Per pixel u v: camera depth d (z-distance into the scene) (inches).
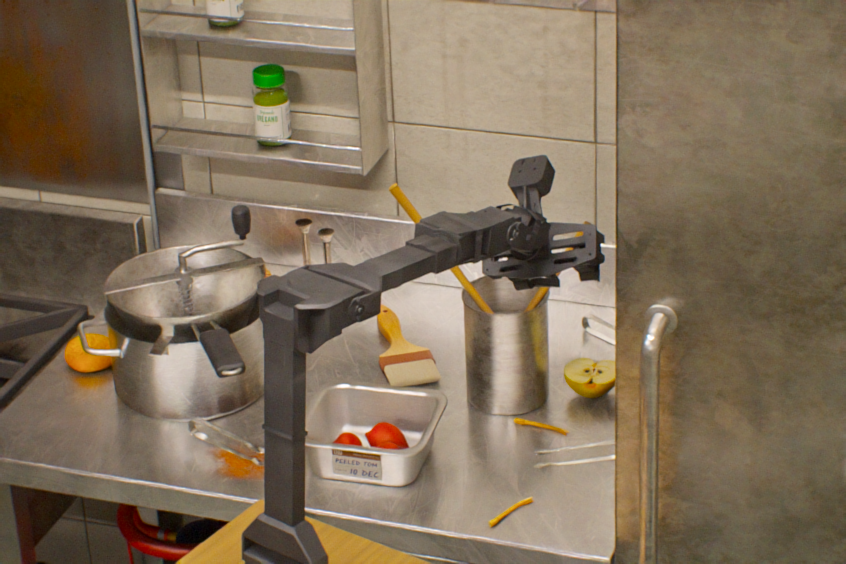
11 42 128.00
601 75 116.07
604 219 120.14
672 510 93.94
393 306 122.65
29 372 120.06
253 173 126.69
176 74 124.77
